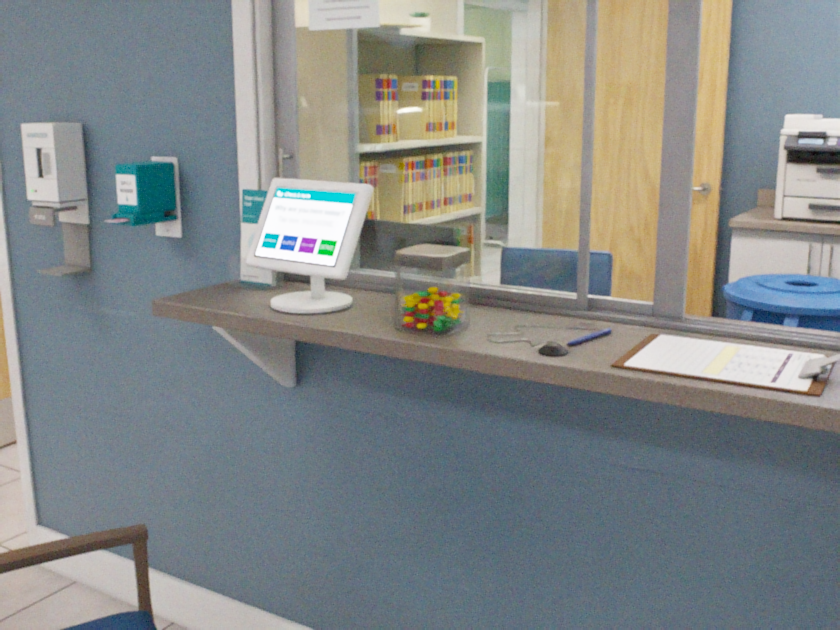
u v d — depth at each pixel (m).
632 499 1.808
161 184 2.246
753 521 1.687
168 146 2.287
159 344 2.444
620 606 1.867
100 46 2.347
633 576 1.839
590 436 1.830
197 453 2.449
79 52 2.393
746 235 4.256
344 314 1.850
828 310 3.343
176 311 1.949
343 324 1.769
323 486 2.232
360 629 2.261
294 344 2.188
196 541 2.522
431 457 2.045
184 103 2.230
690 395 1.393
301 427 2.233
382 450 2.114
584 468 1.850
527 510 1.940
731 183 4.811
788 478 1.638
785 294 3.455
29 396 2.806
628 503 1.814
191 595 2.558
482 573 2.033
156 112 2.286
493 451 1.956
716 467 1.705
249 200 2.104
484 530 2.008
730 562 1.725
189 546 2.542
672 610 1.808
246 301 1.967
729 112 4.746
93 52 2.365
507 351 1.582
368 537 2.188
